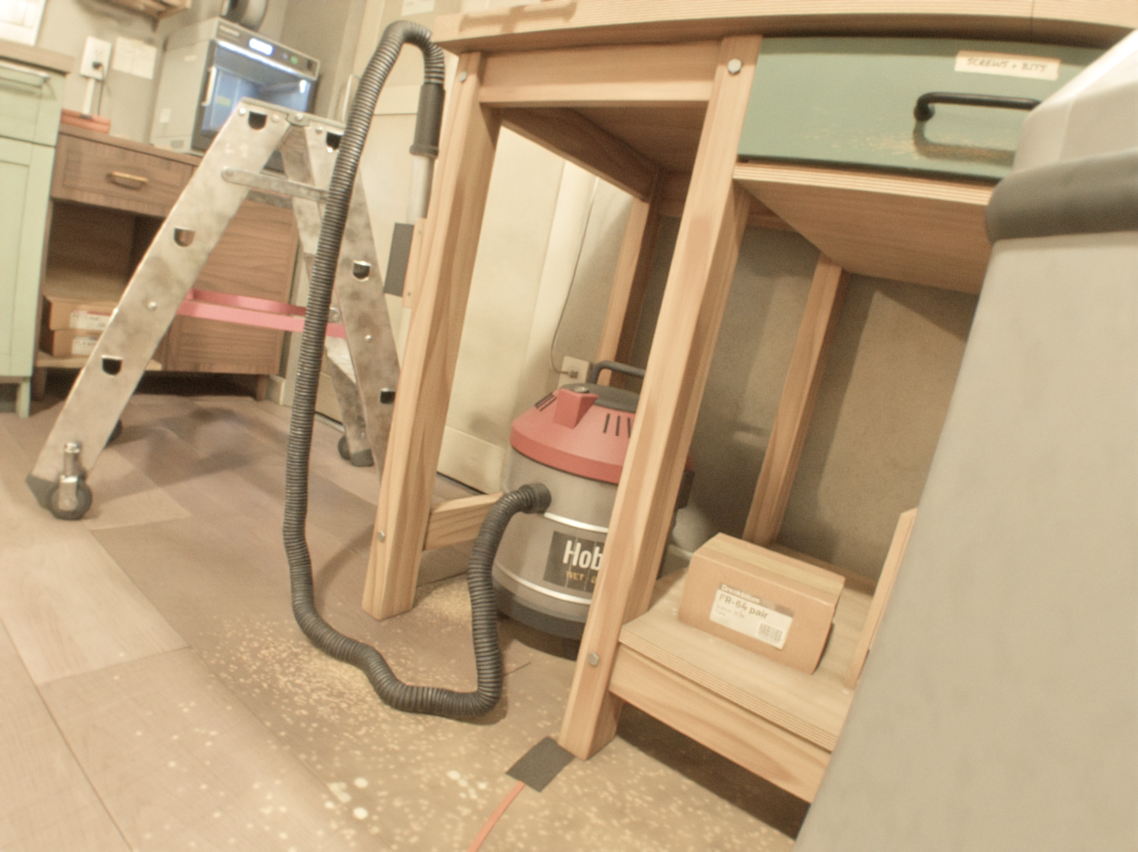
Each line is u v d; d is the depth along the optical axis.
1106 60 0.236
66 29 1.672
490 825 0.639
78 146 1.509
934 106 0.529
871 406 1.134
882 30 0.556
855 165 0.579
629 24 0.675
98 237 1.919
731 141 0.647
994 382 0.249
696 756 0.826
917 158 0.541
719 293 0.703
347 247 1.203
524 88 0.814
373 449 1.331
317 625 0.872
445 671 0.897
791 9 0.572
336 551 1.193
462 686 0.871
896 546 0.672
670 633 0.751
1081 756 0.178
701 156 0.666
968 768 0.221
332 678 0.823
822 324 1.091
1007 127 0.498
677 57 0.691
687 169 1.255
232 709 0.717
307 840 0.568
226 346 1.999
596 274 1.458
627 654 0.744
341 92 2.046
